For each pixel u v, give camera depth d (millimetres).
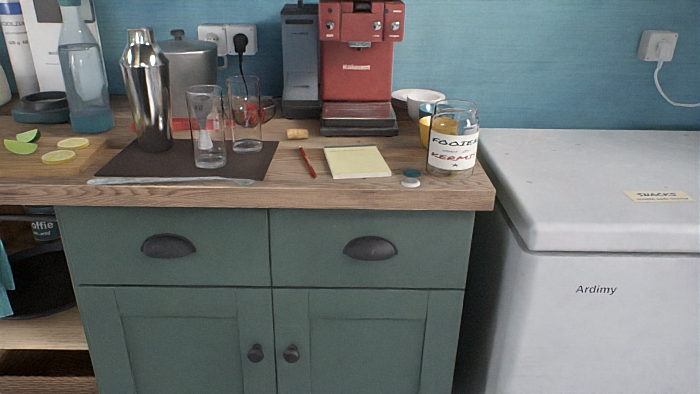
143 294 1063
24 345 1157
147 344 1127
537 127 1508
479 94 1467
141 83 984
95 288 1056
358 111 1192
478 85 1456
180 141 1116
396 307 1078
